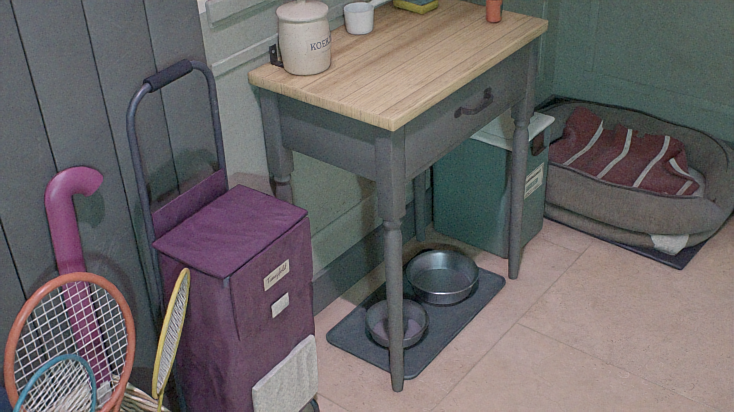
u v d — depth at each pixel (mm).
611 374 2222
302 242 1752
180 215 1739
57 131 1601
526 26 2112
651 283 2515
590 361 2264
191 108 1843
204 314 1672
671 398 2145
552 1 3037
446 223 2727
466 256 2552
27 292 1662
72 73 1588
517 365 2263
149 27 1692
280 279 1726
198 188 1759
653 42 2937
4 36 1461
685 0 2804
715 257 2603
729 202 2693
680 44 2881
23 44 1495
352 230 2504
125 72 1680
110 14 1612
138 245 1849
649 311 2415
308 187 2278
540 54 3083
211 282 1615
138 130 1750
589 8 3027
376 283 2571
